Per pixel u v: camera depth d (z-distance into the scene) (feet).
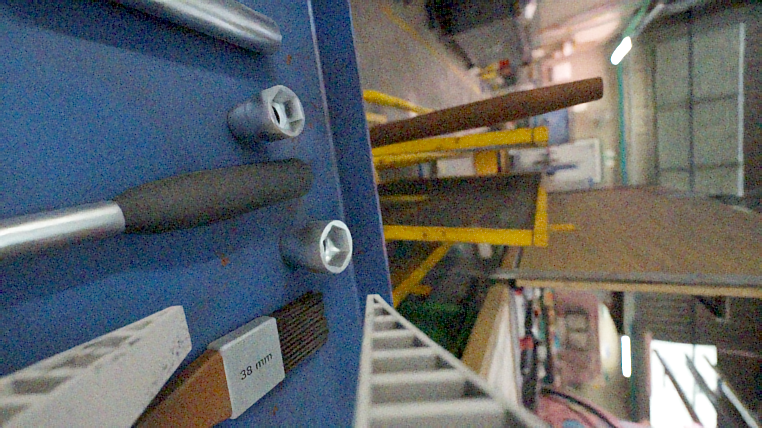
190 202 0.418
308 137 0.750
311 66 0.777
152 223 0.386
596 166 23.067
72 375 0.245
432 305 2.697
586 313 17.282
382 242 0.813
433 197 3.354
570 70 22.665
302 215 0.715
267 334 0.557
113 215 0.358
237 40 0.544
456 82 13.426
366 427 0.178
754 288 2.002
